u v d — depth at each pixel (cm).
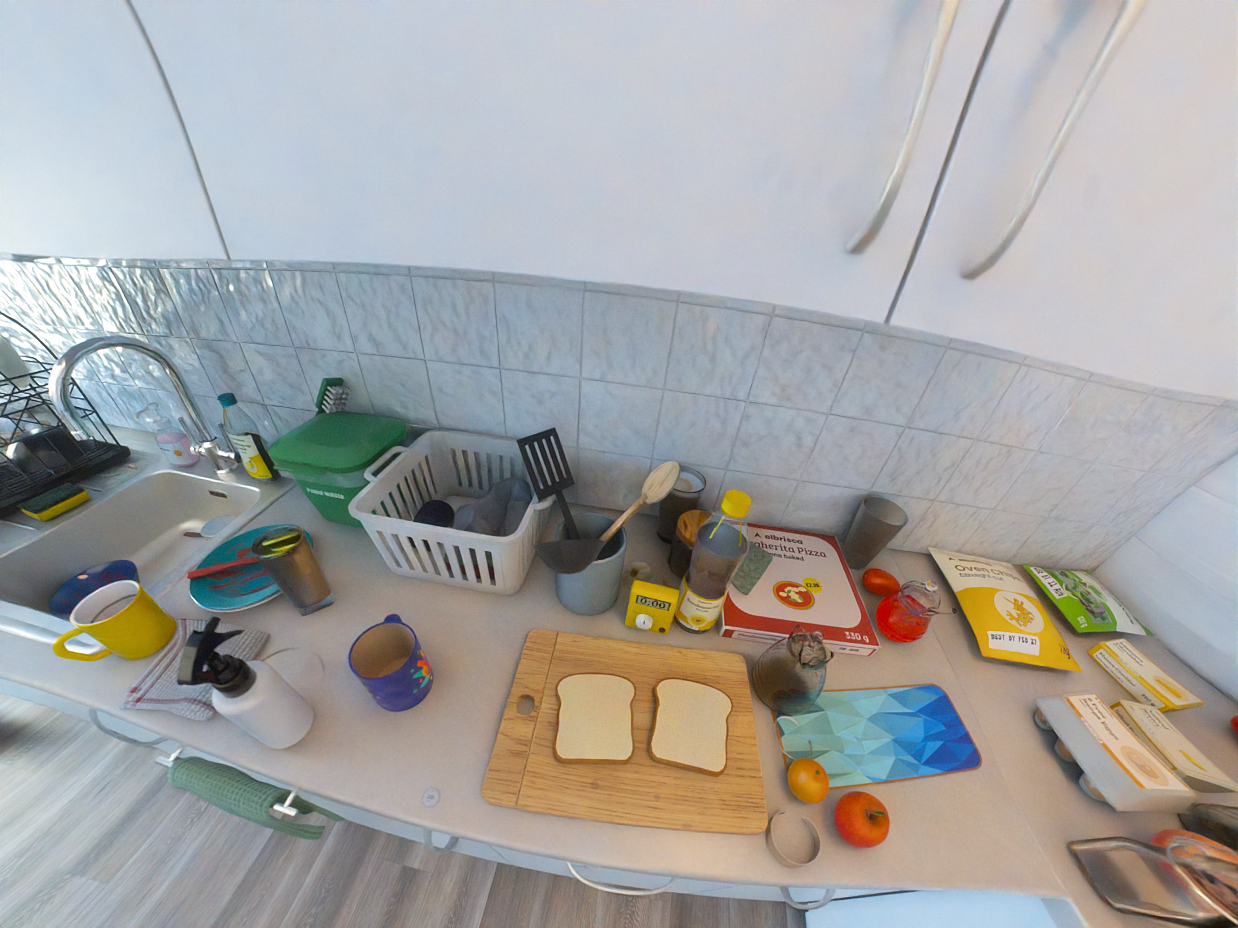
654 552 75.2
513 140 24.6
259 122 25.0
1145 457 58.3
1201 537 57.6
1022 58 17.6
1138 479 61.2
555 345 64.7
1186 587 58.4
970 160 21.0
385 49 21.9
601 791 40.8
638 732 46.6
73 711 81.1
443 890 86.2
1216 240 20.5
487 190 26.7
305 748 41.8
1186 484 59.9
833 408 64.0
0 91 25.5
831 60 19.5
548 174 25.6
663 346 62.3
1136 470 60.2
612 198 26.0
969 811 39.6
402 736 44.7
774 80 20.7
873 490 72.5
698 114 22.4
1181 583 59.2
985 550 77.0
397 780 40.6
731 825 38.5
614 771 42.7
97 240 31.9
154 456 85.2
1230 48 16.5
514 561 58.4
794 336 58.2
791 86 20.7
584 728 45.4
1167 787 35.9
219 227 30.5
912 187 22.6
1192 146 18.4
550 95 22.8
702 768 42.4
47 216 31.1
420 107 23.9
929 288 26.0
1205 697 51.7
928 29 17.7
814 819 40.0
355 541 70.4
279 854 86.4
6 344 60.0
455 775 41.9
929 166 21.7
